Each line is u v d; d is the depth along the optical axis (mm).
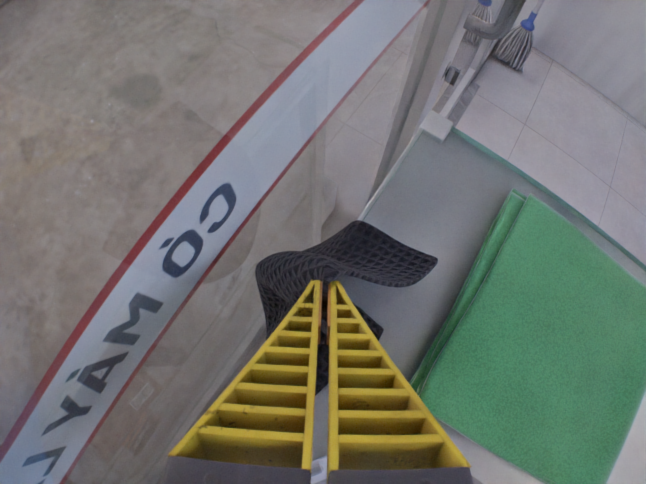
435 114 342
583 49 1522
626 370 265
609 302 284
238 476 93
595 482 236
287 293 235
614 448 243
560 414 259
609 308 282
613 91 1585
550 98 1613
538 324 279
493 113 1574
